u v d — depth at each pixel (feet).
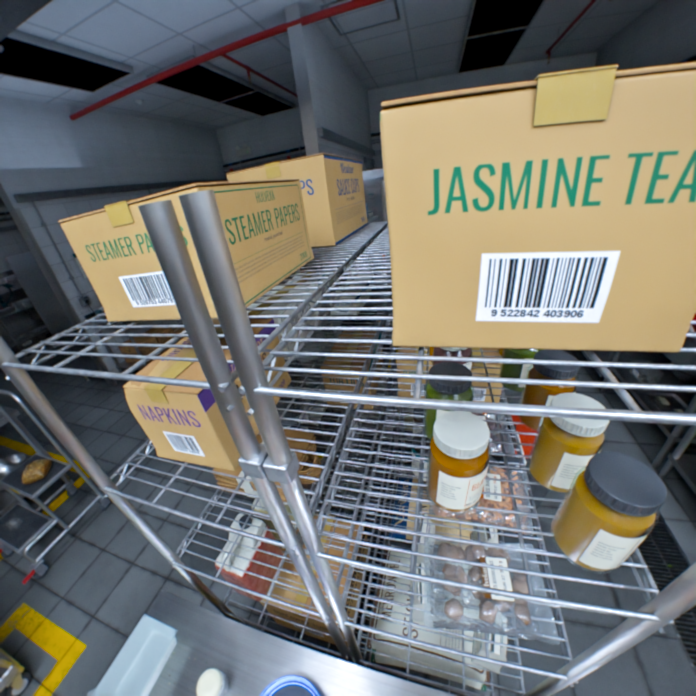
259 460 1.082
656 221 0.598
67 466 5.793
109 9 5.458
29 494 5.206
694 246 0.601
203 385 0.931
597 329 0.756
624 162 0.564
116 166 11.340
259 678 2.103
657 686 3.125
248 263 1.491
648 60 8.062
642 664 3.325
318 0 6.484
